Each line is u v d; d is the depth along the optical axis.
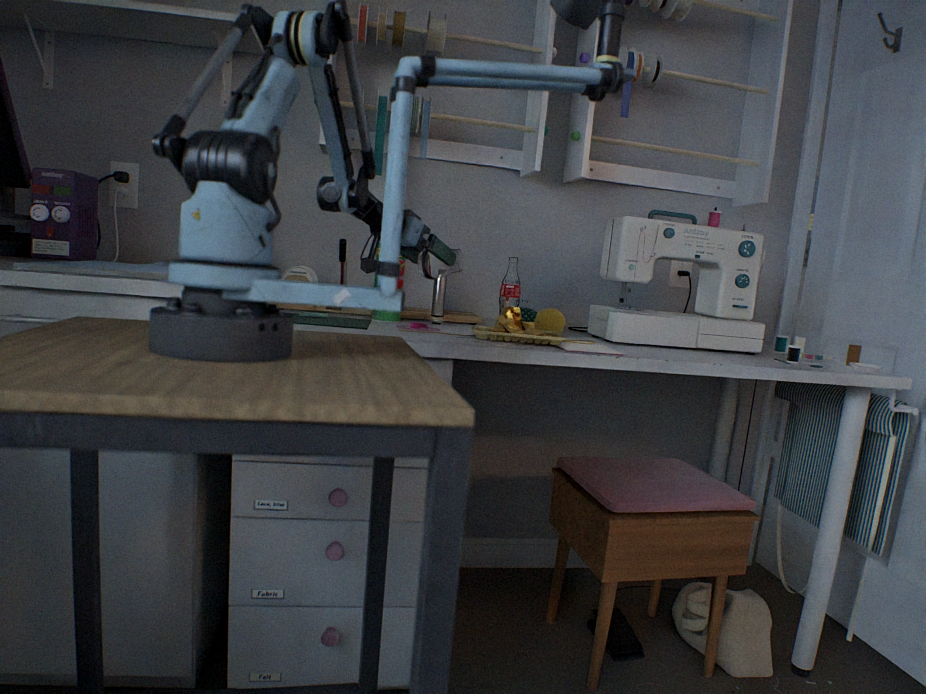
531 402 1.787
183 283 0.638
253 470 1.081
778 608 1.725
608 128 1.701
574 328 1.696
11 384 0.459
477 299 1.713
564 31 1.640
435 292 1.419
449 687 1.280
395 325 1.324
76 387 0.471
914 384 1.471
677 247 1.392
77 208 1.272
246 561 1.104
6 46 1.419
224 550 1.372
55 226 1.253
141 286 0.986
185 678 1.188
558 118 1.674
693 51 1.708
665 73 1.592
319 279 1.633
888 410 1.339
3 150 1.186
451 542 0.545
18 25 1.400
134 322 0.866
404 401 0.537
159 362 0.601
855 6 1.701
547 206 1.706
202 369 0.588
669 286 1.804
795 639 1.568
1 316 0.934
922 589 1.403
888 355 1.560
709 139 1.756
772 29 1.641
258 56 1.522
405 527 1.145
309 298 0.670
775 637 1.572
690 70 1.715
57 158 1.479
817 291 1.811
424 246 1.153
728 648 1.401
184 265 0.635
